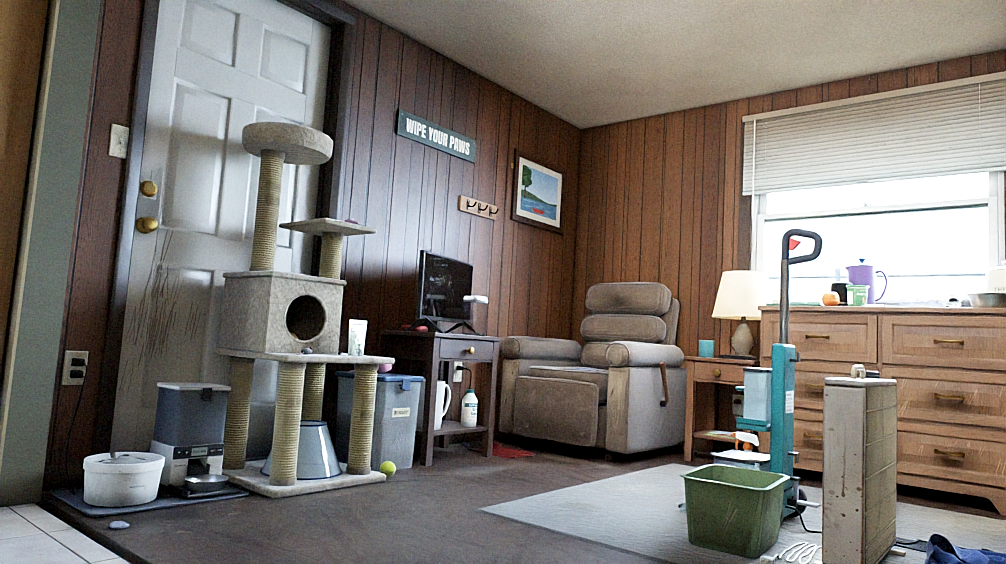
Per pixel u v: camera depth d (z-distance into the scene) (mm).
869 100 3487
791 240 2339
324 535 1853
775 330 3285
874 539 1790
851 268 3326
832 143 3598
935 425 2818
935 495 2992
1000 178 3156
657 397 3505
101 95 2293
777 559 1865
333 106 3079
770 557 1794
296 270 2978
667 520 2227
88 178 2259
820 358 3134
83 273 2243
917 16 2930
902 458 2886
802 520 2192
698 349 3983
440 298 3218
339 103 3071
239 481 2354
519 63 3671
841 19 2995
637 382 3342
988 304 2765
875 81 3523
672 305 3979
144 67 2397
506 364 3786
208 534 1799
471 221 3786
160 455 2148
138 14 2392
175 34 2572
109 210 2309
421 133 3464
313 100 3060
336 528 1926
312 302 2723
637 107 4223
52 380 2042
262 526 1902
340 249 2836
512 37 3365
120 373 2402
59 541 1674
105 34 2306
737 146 3966
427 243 3511
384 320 3273
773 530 1984
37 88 2096
